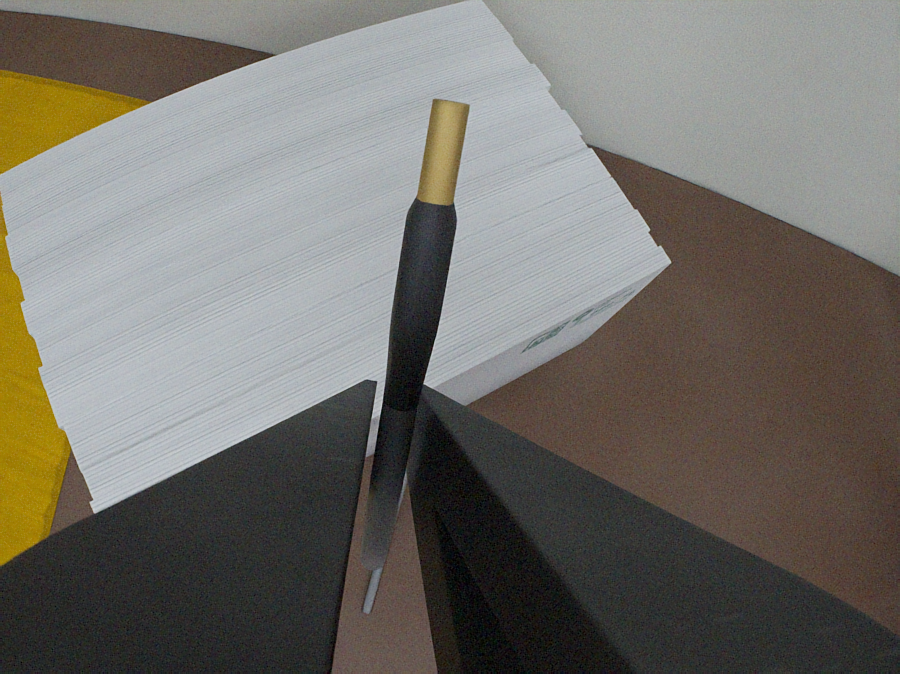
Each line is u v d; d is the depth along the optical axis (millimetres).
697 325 391
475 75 291
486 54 297
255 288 239
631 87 370
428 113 278
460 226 262
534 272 262
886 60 281
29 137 357
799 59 307
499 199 269
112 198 240
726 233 419
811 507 363
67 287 226
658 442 361
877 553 360
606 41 343
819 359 401
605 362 372
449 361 243
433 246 66
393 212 260
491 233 265
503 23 350
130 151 249
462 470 64
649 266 272
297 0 363
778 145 374
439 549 70
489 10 309
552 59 367
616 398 365
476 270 259
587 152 286
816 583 347
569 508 53
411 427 79
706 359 384
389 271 251
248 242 246
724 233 419
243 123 262
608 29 334
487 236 265
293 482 51
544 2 329
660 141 406
